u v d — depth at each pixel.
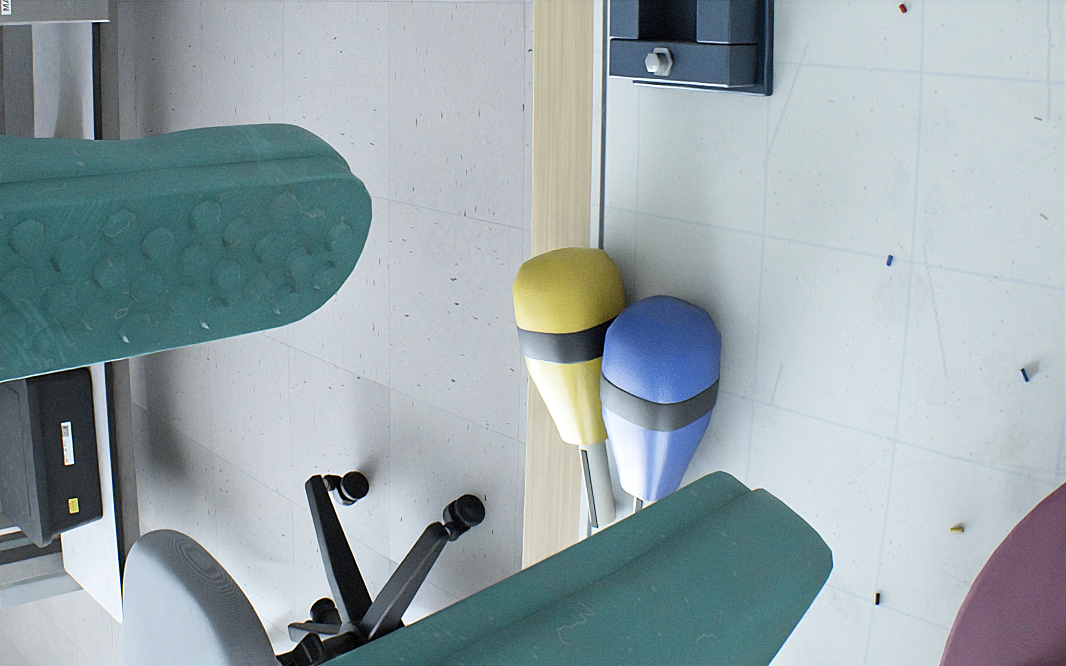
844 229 0.324
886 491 0.316
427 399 1.872
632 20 0.359
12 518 2.506
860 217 0.320
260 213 0.106
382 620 1.792
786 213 0.340
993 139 0.286
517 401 1.705
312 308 0.118
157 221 0.098
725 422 0.362
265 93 2.189
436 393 1.853
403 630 0.062
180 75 2.451
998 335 0.287
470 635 0.063
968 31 0.289
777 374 0.345
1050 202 0.274
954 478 0.298
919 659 0.306
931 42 0.298
